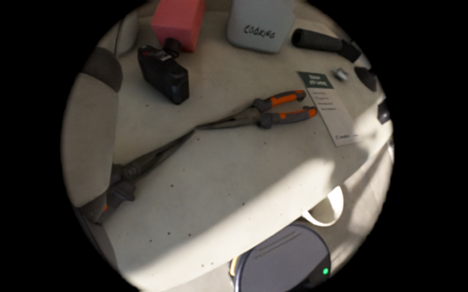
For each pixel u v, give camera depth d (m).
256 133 0.256
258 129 0.261
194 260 0.167
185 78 0.209
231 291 0.713
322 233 0.938
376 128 0.348
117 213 0.169
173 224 0.178
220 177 0.214
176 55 0.270
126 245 0.157
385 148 1.467
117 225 0.164
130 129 0.215
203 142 0.230
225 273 0.749
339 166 0.266
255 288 0.535
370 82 0.418
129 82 0.247
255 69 0.325
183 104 0.250
